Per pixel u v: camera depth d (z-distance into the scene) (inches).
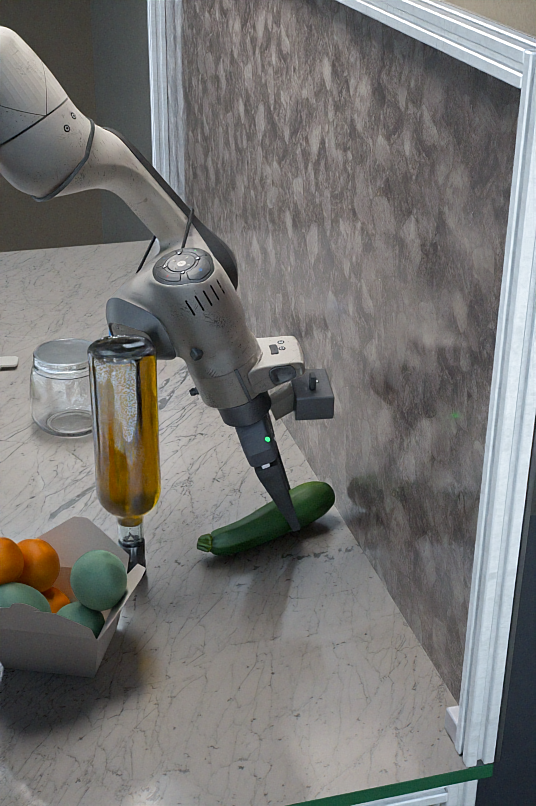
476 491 45.89
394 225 51.01
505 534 42.66
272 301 71.52
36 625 49.32
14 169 52.43
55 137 51.92
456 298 45.66
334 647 53.44
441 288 46.93
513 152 39.87
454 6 43.05
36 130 51.53
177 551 60.02
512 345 38.98
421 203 47.91
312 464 67.19
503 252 41.41
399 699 50.43
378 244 53.13
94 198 171.92
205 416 72.93
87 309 87.65
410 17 44.57
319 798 45.44
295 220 65.03
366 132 53.00
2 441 69.89
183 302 52.70
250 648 53.32
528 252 37.61
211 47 79.13
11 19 158.58
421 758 47.37
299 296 65.93
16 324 85.07
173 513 63.16
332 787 45.95
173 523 62.30
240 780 46.22
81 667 51.08
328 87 57.27
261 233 72.20
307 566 58.98
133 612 55.55
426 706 50.07
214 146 81.51
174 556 59.63
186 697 50.40
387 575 56.99
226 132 77.79
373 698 50.47
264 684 51.19
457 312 45.72
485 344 43.64
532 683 58.24
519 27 45.91
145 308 54.67
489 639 44.27
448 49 41.06
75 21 160.82
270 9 65.10
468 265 44.28
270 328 72.67
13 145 51.69
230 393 55.31
